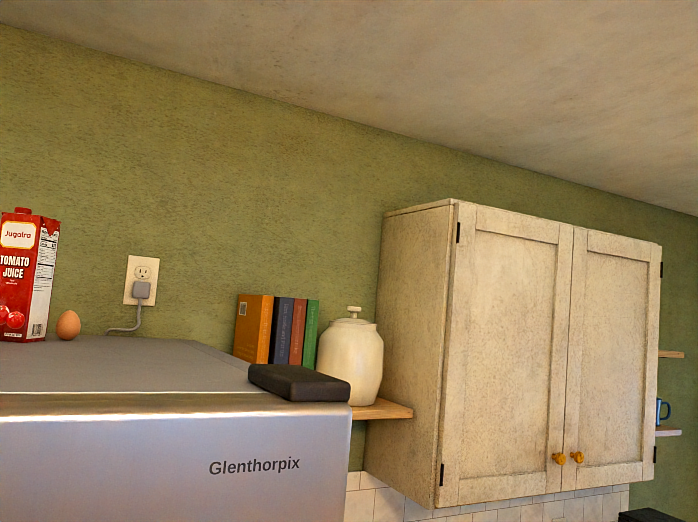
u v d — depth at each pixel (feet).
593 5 2.927
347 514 4.855
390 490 5.086
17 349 2.669
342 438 1.871
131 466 1.538
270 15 3.309
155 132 4.175
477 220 4.318
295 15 3.285
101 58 4.004
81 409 1.495
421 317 4.429
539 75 3.803
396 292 4.801
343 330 4.299
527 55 3.534
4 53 3.706
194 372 2.391
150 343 3.560
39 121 3.795
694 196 6.707
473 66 3.752
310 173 4.811
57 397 1.590
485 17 3.132
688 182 6.122
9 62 3.718
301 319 3.911
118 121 4.047
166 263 4.183
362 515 4.930
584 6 2.943
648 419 5.323
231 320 4.418
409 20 3.232
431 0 3.008
